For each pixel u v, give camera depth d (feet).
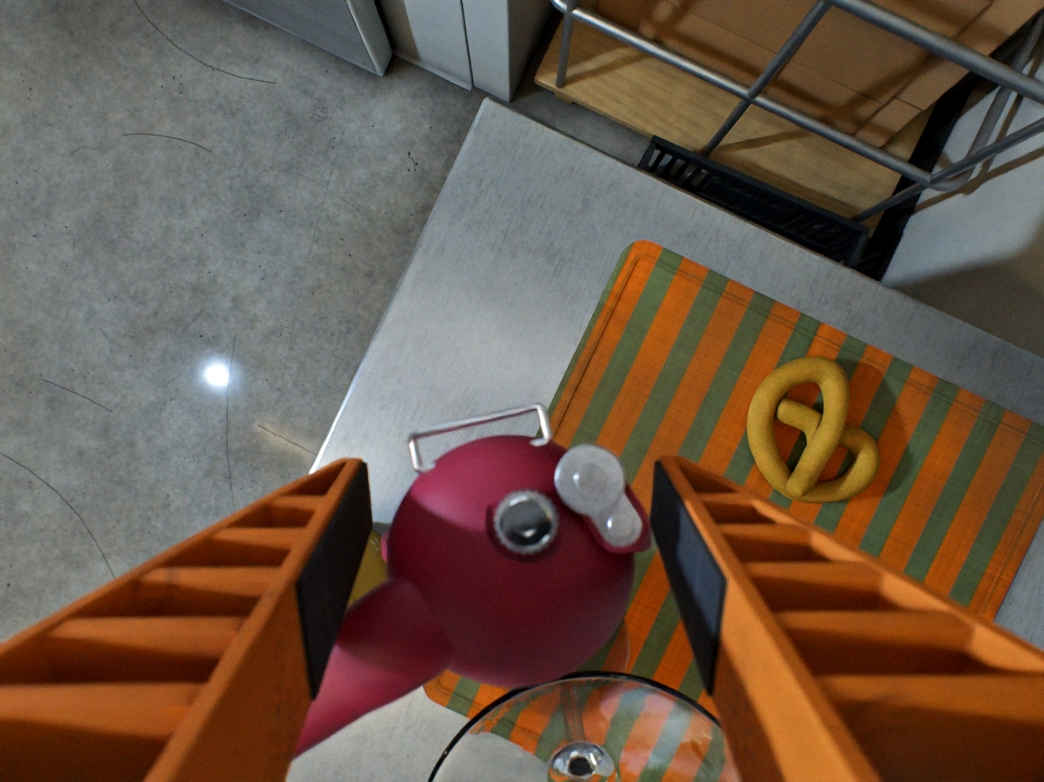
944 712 0.233
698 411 1.282
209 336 4.227
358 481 0.416
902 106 3.644
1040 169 2.920
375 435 1.289
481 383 1.289
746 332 1.281
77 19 4.198
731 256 1.289
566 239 1.287
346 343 4.232
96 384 4.227
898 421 1.284
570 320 1.289
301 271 4.225
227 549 0.341
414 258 1.286
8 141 4.205
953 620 0.272
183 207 4.216
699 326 1.280
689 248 1.288
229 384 4.231
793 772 0.236
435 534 0.381
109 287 4.220
